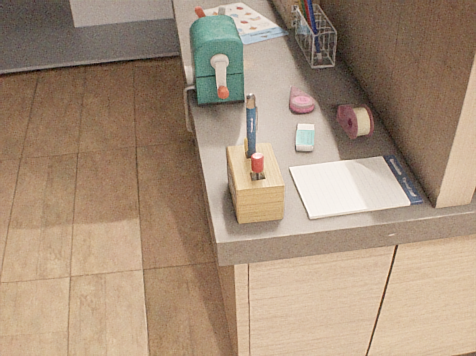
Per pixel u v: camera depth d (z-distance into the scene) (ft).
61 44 6.113
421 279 2.944
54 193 5.387
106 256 4.783
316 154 2.852
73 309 4.365
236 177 2.422
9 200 5.318
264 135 2.975
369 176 2.692
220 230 2.470
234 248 2.454
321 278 2.805
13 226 5.056
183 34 3.856
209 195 2.637
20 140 6.035
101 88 6.787
